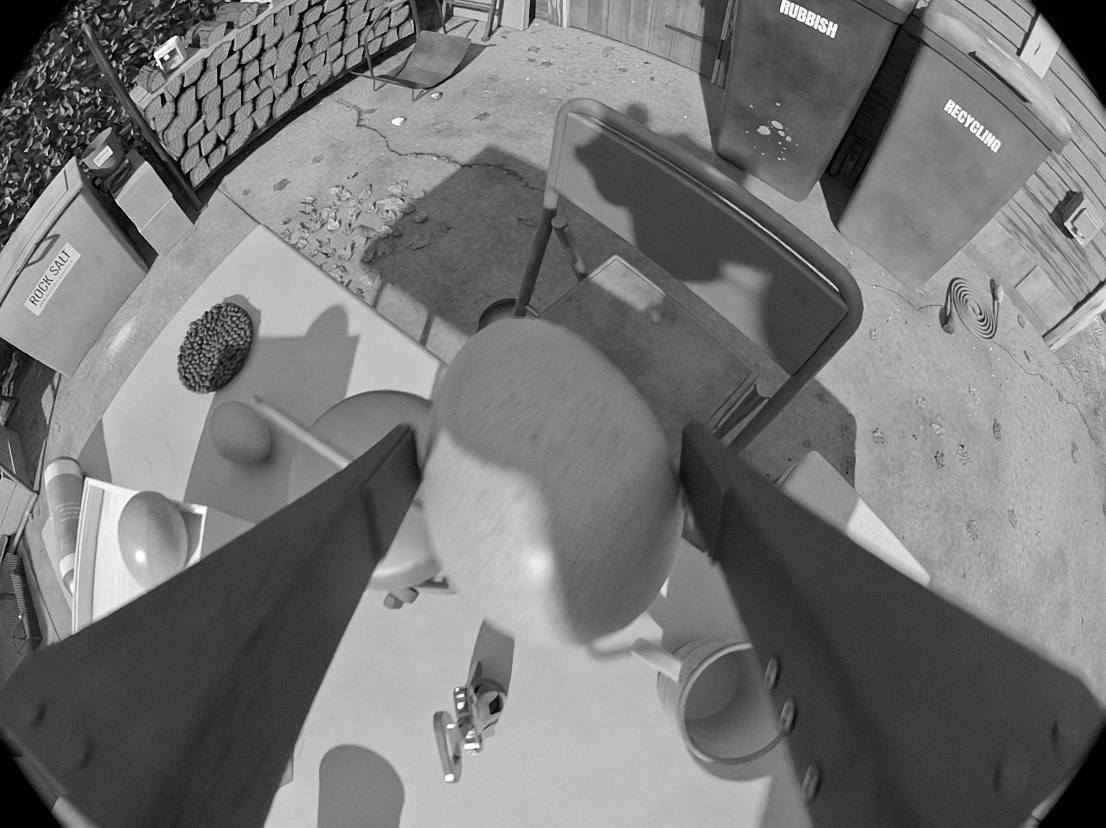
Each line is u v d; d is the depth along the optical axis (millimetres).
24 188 947
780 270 454
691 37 1600
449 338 1306
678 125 1616
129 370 1319
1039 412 1191
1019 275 1253
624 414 99
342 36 1545
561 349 103
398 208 1479
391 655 384
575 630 95
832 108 1033
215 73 1175
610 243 1406
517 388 96
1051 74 534
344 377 475
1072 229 845
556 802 336
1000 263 1308
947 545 1064
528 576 89
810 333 471
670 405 740
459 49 1690
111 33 857
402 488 100
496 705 370
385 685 375
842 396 1228
